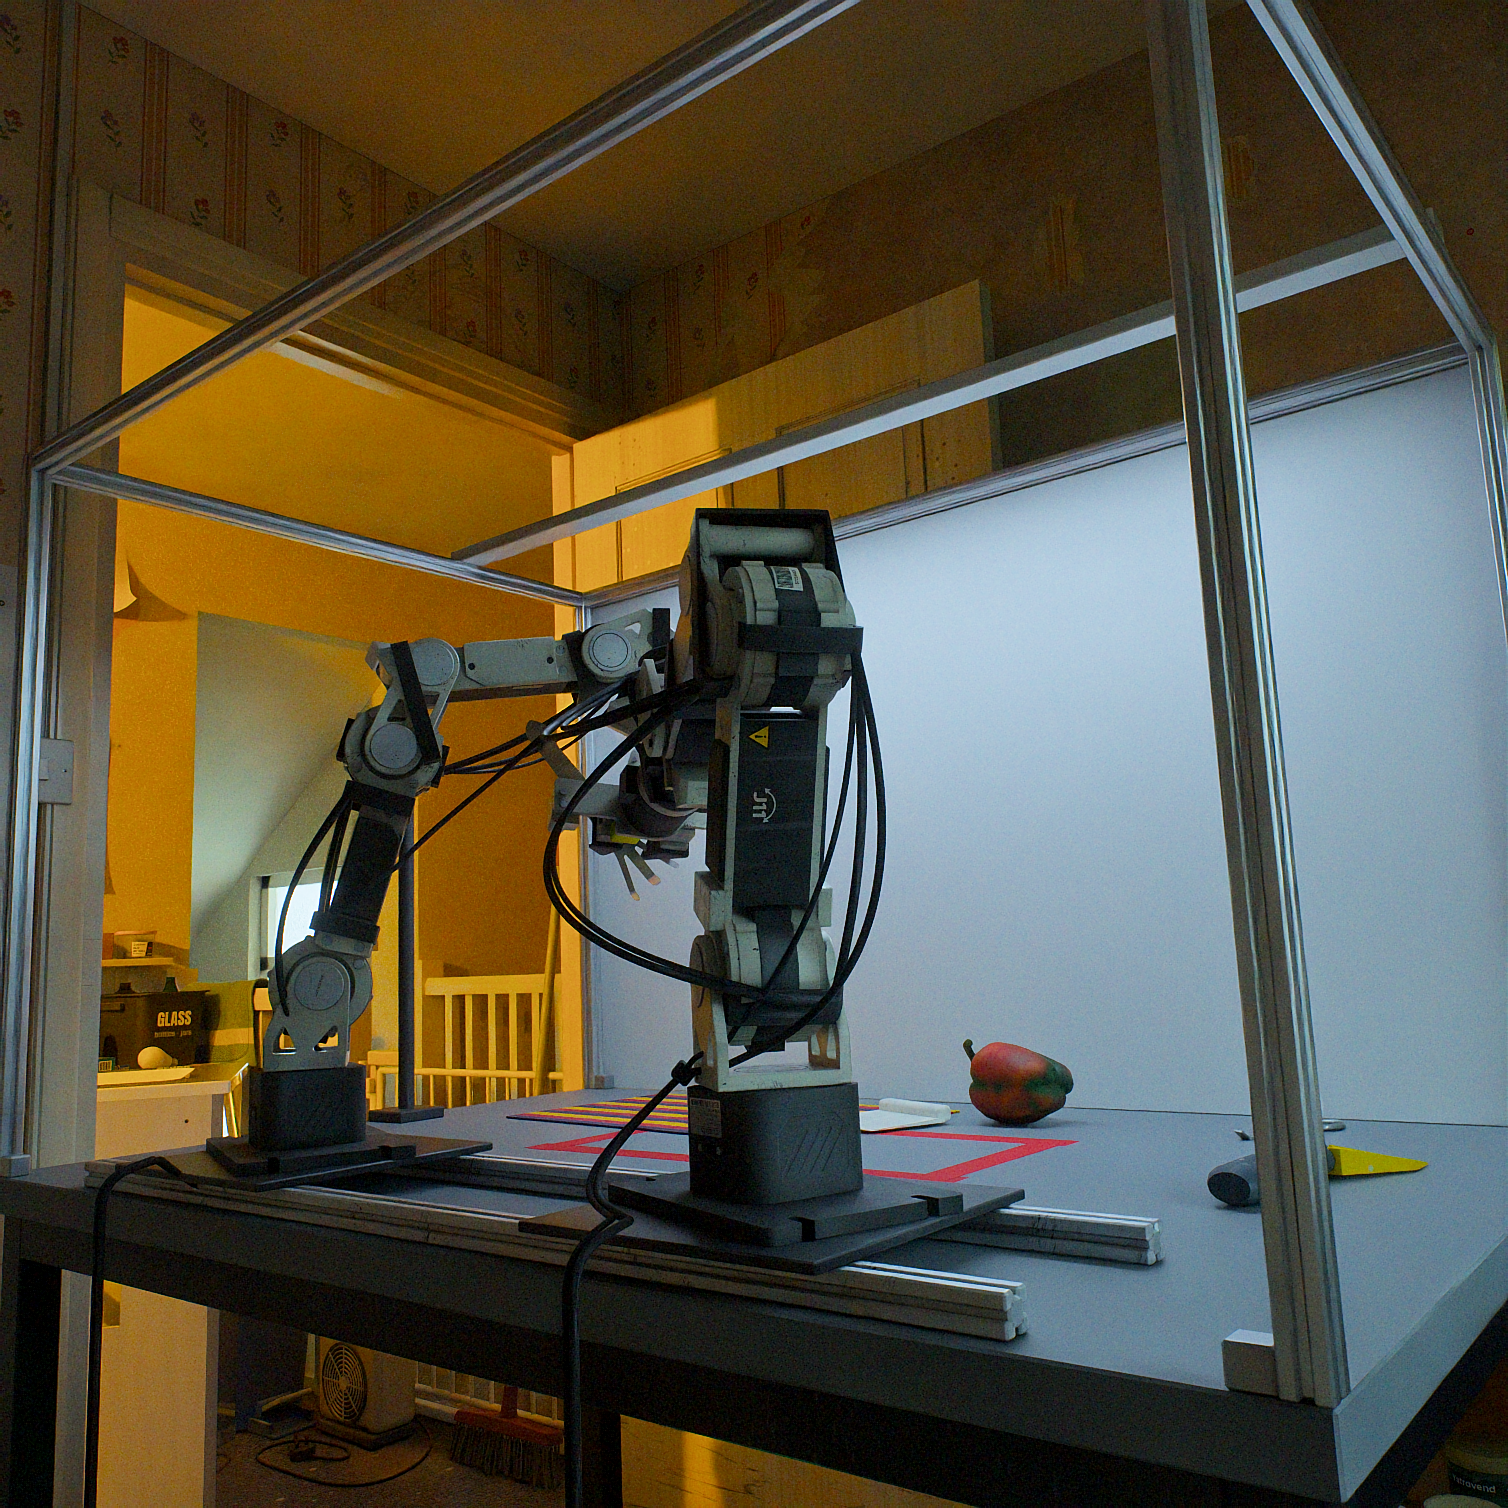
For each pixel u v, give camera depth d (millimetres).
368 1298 822
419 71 2066
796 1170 704
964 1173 963
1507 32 1759
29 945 1197
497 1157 1007
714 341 2592
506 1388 2553
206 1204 955
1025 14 1996
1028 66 2115
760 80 2121
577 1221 714
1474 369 1127
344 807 1040
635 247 2604
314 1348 3153
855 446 2145
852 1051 1488
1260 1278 637
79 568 1773
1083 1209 818
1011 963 1373
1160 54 548
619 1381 683
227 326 2076
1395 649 1164
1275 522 1242
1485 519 1128
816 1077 725
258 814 4809
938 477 2033
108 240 1874
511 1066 4040
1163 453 1319
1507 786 1099
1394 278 1818
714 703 850
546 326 2585
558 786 1034
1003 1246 721
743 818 736
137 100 1944
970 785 1423
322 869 4799
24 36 1820
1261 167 1949
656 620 1132
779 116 2215
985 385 1200
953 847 1430
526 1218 760
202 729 4331
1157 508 1318
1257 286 1038
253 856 4982
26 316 1773
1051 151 2170
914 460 2071
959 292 2039
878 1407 584
